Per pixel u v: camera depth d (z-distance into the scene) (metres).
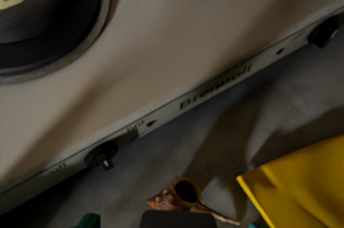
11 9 0.260
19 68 0.282
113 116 0.273
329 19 0.328
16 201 0.277
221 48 0.302
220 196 0.308
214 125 0.337
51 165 0.260
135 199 0.306
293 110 0.345
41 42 0.292
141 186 0.311
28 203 0.304
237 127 0.337
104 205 0.303
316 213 0.288
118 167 0.318
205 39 0.306
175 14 0.317
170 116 0.312
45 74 0.286
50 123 0.269
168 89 0.284
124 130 0.278
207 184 0.312
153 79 0.288
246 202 0.306
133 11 0.318
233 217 0.300
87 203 0.304
